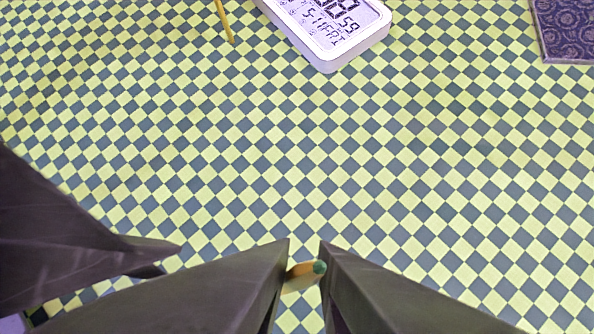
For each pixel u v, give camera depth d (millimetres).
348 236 298
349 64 360
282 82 358
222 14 337
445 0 382
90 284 58
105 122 356
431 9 379
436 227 296
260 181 322
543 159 310
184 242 306
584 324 261
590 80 335
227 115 349
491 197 301
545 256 281
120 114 358
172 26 396
